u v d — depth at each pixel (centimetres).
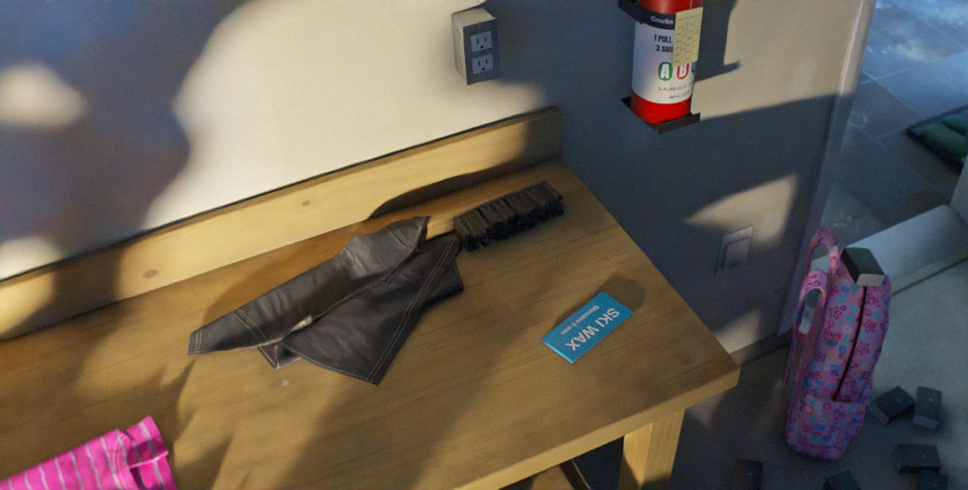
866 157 288.3
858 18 163.6
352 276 131.5
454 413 112.8
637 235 179.6
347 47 123.8
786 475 199.6
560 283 129.3
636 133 160.2
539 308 125.8
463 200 144.7
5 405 116.8
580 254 133.6
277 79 122.3
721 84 161.3
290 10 116.3
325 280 131.7
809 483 197.4
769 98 169.7
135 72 112.1
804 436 197.9
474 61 128.2
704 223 186.8
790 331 232.9
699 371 115.4
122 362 122.1
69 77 108.3
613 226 137.9
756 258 204.8
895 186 276.1
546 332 122.3
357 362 119.8
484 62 129.0
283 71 121.9
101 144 116.6
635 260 132.0
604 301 125.3
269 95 123.4
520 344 120.9
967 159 252.9
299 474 106.9
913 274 245.7
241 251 135.7
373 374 118.1
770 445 206.3
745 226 194.3
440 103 137.3
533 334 122.2
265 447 110.2
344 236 139.7
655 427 124.1
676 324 121.9
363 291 128.0
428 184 143.3
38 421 114.5
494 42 127.6
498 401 113.9
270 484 105.9
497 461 107.0
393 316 124.4
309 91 125.9
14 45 102.2
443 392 115.5
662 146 165.4
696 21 132.0
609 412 111.5
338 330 122.6
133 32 108.4
